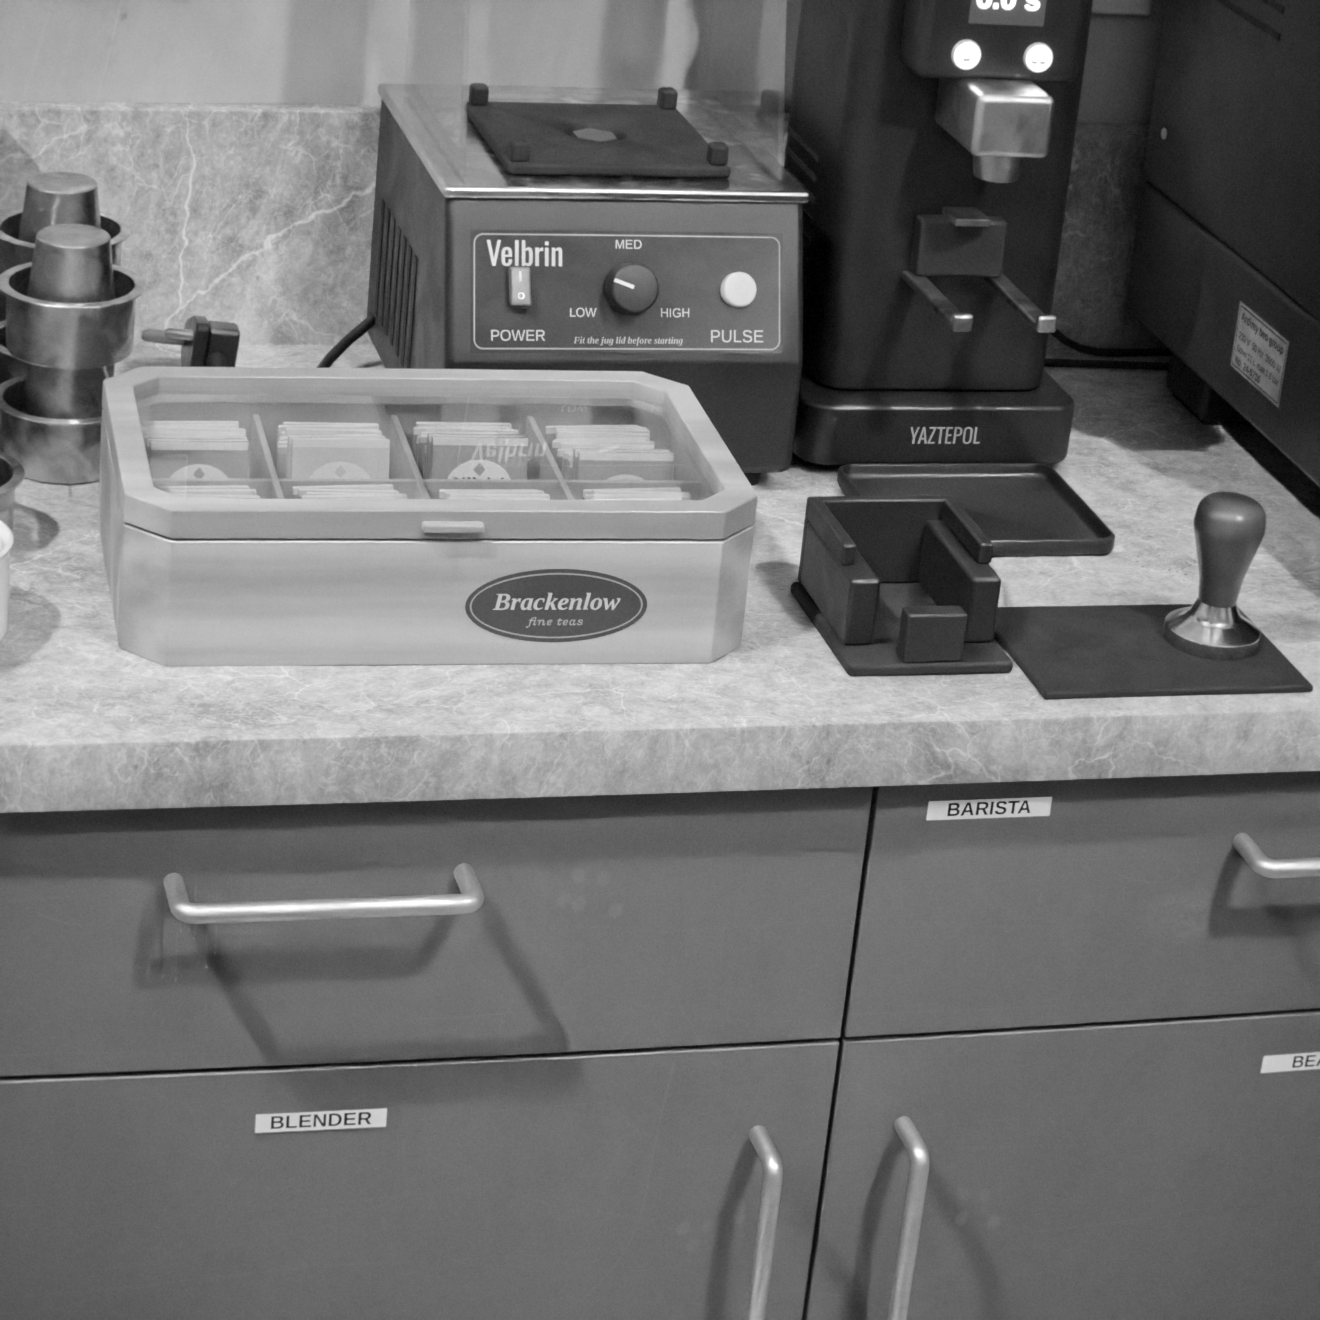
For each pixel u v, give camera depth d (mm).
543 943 1922
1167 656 2010
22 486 2094
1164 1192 2111
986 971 2007
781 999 1978
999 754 1929
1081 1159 2083
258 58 2304
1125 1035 2052
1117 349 2518
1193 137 2332
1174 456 2338
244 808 1839
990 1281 2105
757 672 1946
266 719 1830
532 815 1886
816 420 2220
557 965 1930
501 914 1907
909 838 1955
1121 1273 2129
